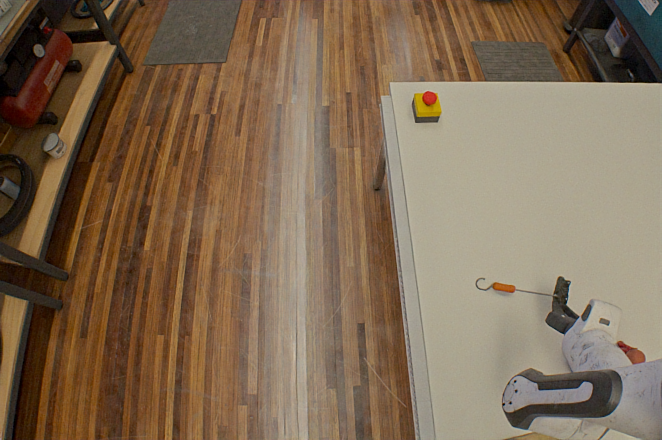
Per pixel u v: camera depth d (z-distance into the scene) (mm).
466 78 2150
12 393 822
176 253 1431
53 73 1452
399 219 887
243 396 1134
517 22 2519
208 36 2197
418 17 2444
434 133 1040
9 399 801
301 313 1347
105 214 1485
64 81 1623
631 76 1952
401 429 1108
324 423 1106
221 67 2061
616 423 303
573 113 1126
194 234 1491
